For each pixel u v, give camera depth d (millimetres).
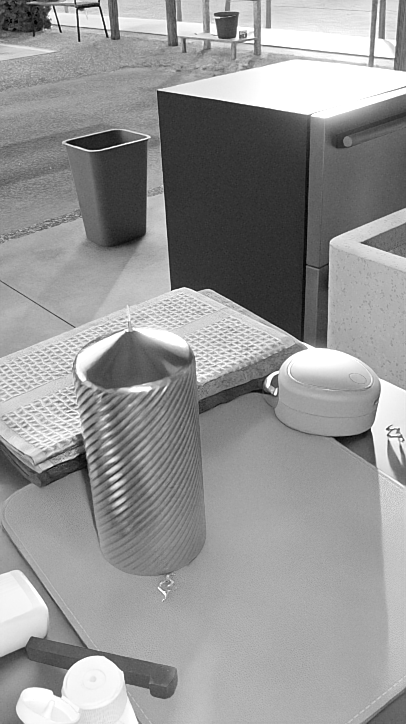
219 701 355
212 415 565
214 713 349
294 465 509
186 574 427
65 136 4996
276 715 347
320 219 1704
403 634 384
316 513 466
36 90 6582
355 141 1605
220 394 574
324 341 1907
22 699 246
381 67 6878
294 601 406
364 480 492
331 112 1620
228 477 501
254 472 504
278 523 460
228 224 1937
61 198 3817
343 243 892
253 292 1974
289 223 1779
